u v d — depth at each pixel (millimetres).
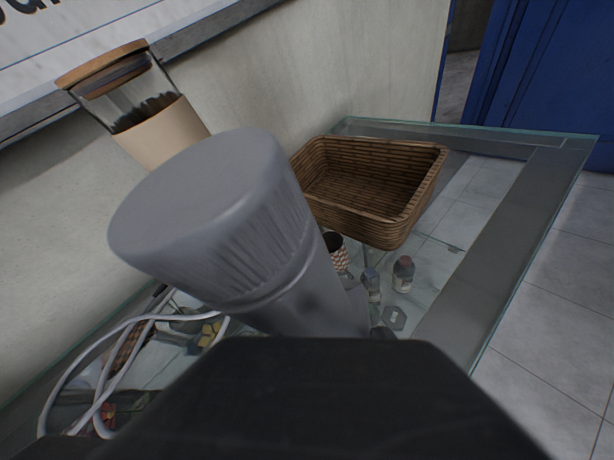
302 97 393
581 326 841
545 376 790
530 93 1158
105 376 254
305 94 394
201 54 267
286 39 328
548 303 917
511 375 819
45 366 303
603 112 1038
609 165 1146
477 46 2639
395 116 639
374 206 280
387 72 525
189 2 230
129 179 273
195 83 276
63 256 263
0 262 230
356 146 291
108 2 195
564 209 1136
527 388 786
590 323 838
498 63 1185
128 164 266
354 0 378
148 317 280
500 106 1277
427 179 198
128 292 335
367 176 315
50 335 290
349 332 88
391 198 279
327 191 331
